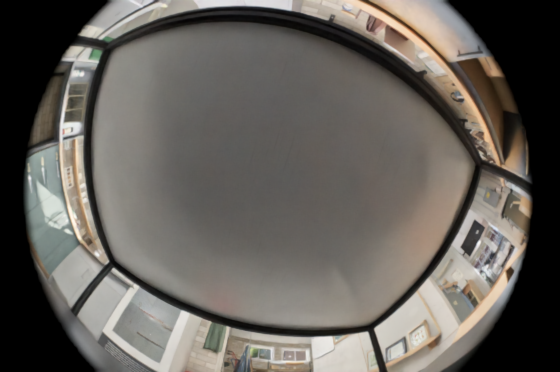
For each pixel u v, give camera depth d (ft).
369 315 2.193
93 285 1.132
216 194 1.354
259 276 1.695
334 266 1.627
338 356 5.359
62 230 1.595
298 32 0.852
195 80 1.007
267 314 2.041
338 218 1.410
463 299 1.930
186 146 1.208
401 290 1.938
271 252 1.558
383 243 1.522
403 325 3.186
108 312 1.629
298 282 1.723
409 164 1.205
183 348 2.423
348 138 1.164
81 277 1.660
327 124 1.135
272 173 1.281
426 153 1.150
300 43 0.896
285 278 1.698
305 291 1.791
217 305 2.016
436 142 1.094
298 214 1.401
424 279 1.715
